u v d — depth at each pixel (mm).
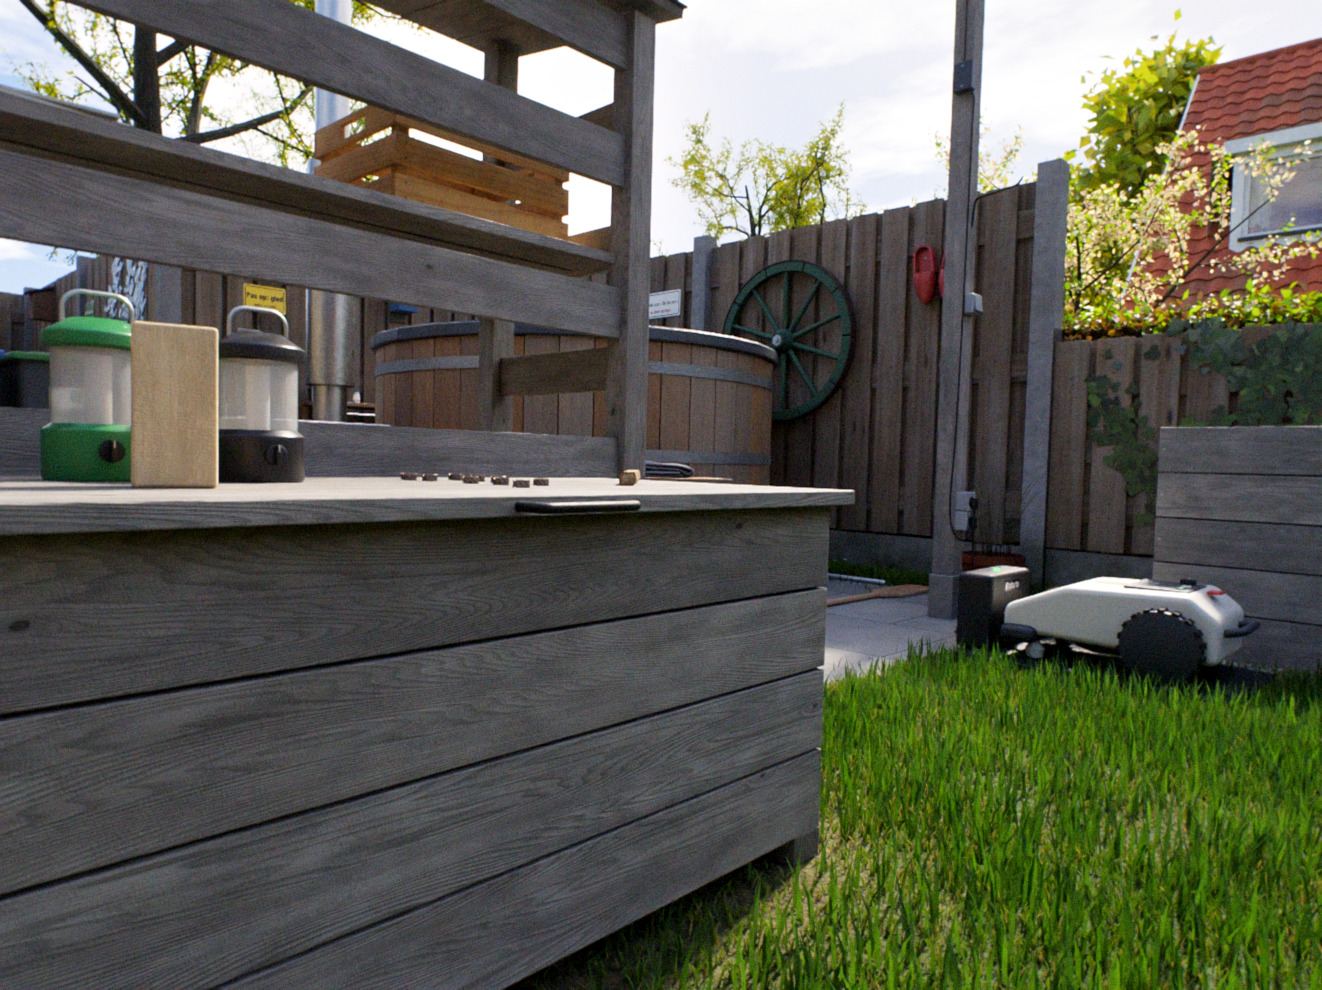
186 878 618
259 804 653
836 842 1267
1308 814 1322
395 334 3363
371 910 725
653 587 953
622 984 911
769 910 1069
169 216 1131
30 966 553
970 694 2016
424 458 1421
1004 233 3762
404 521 729
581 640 880
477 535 783
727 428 3417
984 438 3838
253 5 1193
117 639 579
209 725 624
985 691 2058
